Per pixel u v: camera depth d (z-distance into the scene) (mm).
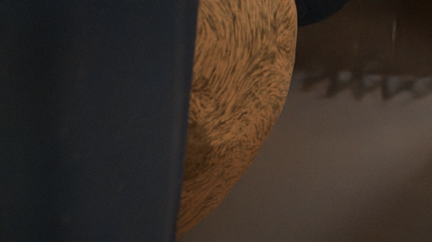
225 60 72
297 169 102
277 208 98
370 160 103
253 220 97
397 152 105
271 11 75
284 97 82
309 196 99
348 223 97
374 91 111
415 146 105
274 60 77
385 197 100
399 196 100
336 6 104
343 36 118
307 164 103
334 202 99
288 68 80
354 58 115
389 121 108
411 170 103
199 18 69
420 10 123
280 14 77
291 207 98
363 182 101
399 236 96
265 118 80
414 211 99
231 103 74
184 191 75
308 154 104
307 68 113
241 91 75
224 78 72
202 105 72
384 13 122
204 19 69
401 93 111
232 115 75
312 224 97
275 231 96
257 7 73
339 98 110
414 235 96
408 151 105
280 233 96
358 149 105
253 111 77
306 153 104
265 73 76
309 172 102
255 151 83
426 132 107
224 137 75
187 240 94
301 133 106
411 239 96
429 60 116
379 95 111
